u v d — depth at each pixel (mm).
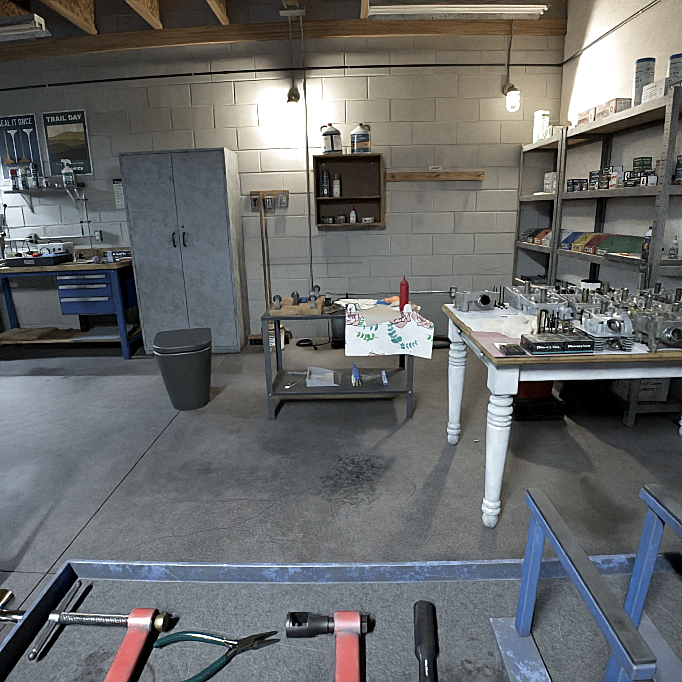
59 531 1832
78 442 2590
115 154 4214
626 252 2790
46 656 451
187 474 2252
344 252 4437
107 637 476
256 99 4066
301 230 4385
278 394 2799
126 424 2813
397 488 2100
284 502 2018
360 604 519
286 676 434
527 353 1538
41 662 444
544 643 458
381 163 3996
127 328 4504
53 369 3890
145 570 555
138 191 3847
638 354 1508
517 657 436
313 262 4468
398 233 4377
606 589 313
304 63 3976
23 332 4328
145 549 1733
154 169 3795
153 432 2702
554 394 2799
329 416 2869
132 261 4015
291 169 4232
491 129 4099
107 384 3506
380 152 4175
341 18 3868
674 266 2337
